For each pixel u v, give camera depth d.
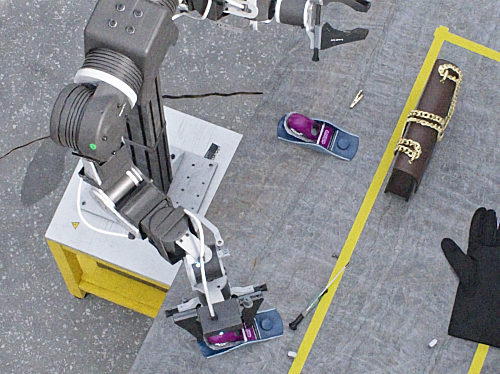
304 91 2.438
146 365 2.260
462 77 2.308
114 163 2.070
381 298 2.304
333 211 2.358
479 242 2.335
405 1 2.503
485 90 2.441
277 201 2.364
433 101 2.275
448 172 2.385
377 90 2.440
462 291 2.301
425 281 2.315
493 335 2.271
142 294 2.966
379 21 2.488
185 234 2.103
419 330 2.285
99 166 2.049
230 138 2.749
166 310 2.193
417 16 2.493
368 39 2.475
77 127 1.958
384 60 2.461
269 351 2.270
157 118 2.334
